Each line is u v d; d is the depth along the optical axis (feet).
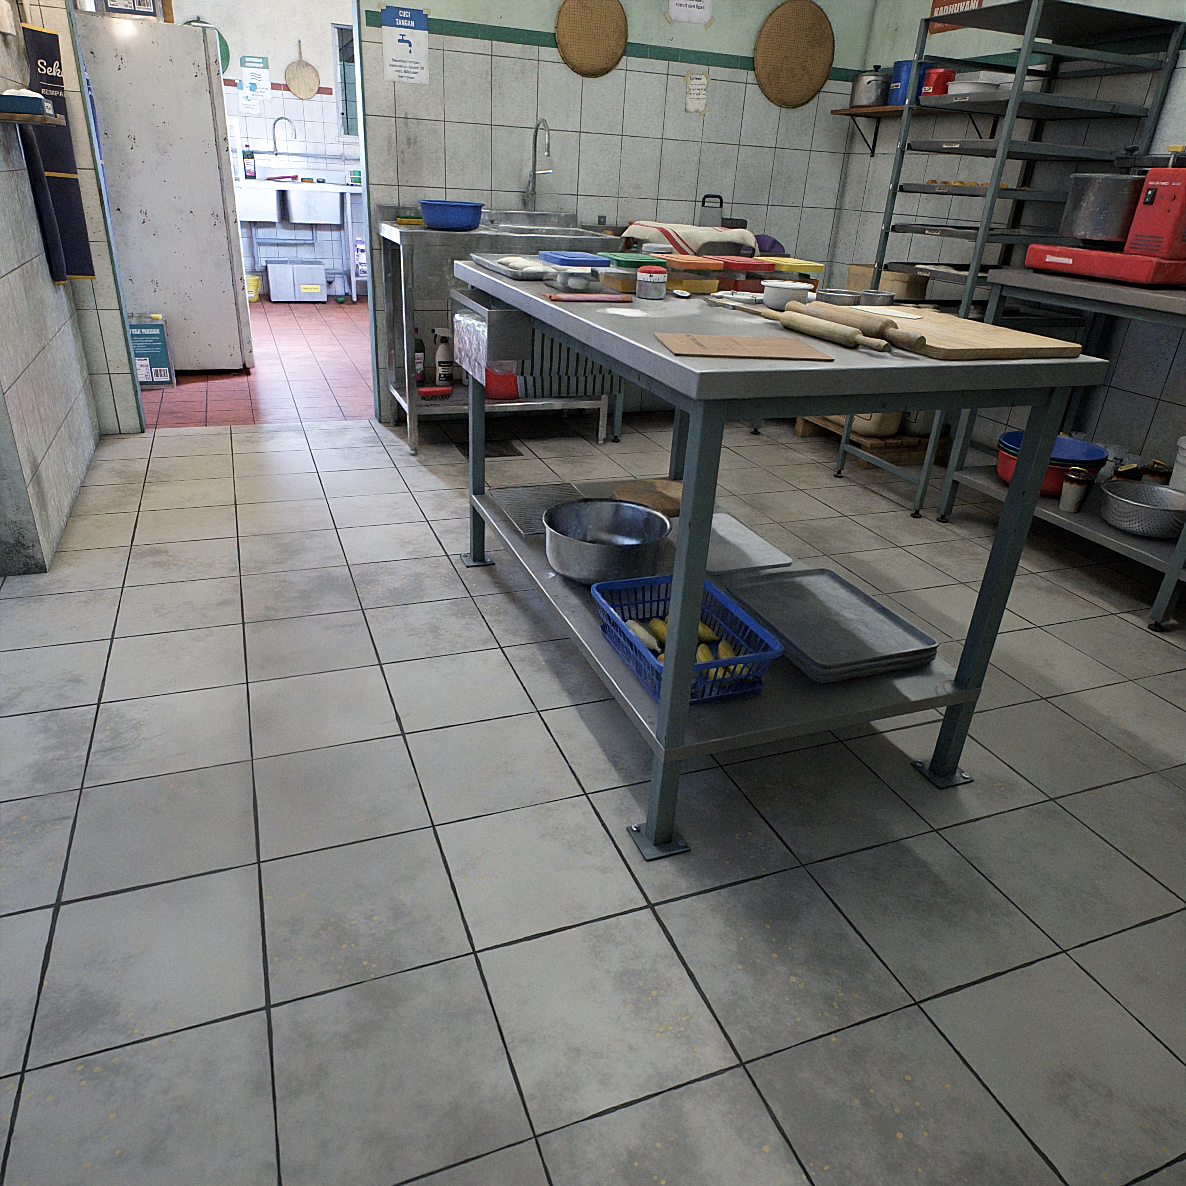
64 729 5.810
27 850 4.802
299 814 5.187
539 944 4.415
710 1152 3.516
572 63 11.845
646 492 8.358
